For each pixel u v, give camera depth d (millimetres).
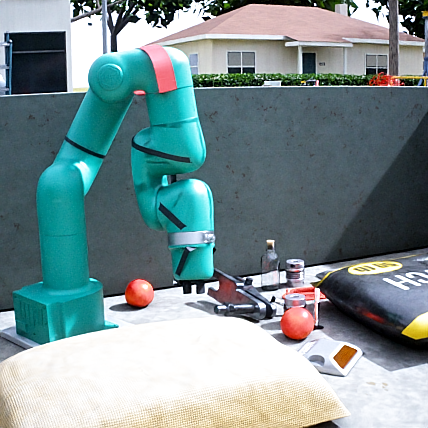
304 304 1160
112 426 681
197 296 1338
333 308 1249
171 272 1394
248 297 1204
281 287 1386
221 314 1232
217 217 1417
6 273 1248
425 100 1602
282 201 1477
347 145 1525
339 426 811
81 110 1157
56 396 707
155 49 1020
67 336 1049
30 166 1233
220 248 1433
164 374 759
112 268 1338
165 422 706
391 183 1599
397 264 1226
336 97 1490
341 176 1533
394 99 1561
